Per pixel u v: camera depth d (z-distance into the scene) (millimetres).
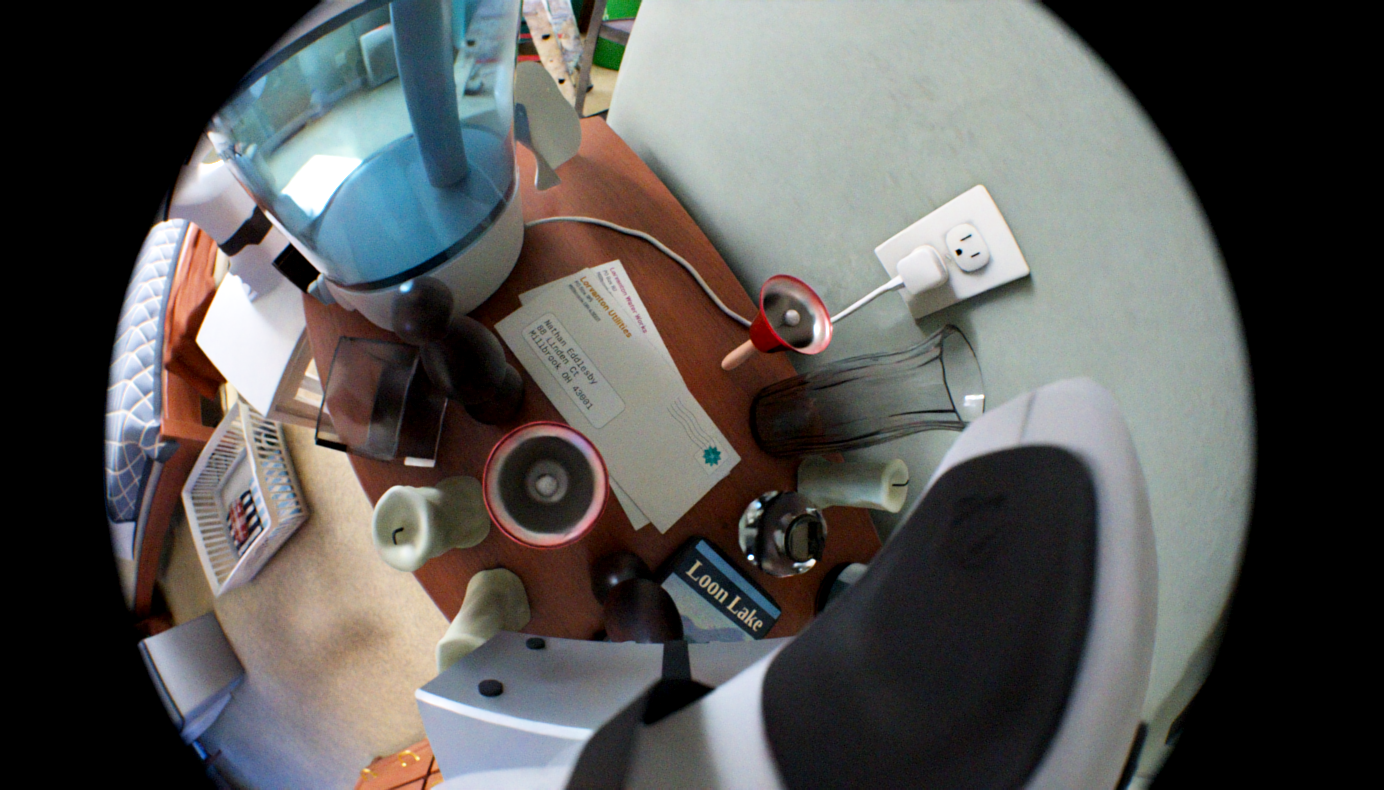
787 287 229
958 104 84
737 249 352
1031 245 112
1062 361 132
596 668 75
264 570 545
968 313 187
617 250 298
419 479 229
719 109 225
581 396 277
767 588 327
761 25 120
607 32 454
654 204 316
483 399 170
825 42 107
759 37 132
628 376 291
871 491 254
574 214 286
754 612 302
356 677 660
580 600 267
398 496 135
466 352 129
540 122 227
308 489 681
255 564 509
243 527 484
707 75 197
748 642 93
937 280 178
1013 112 56
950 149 116
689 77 210
